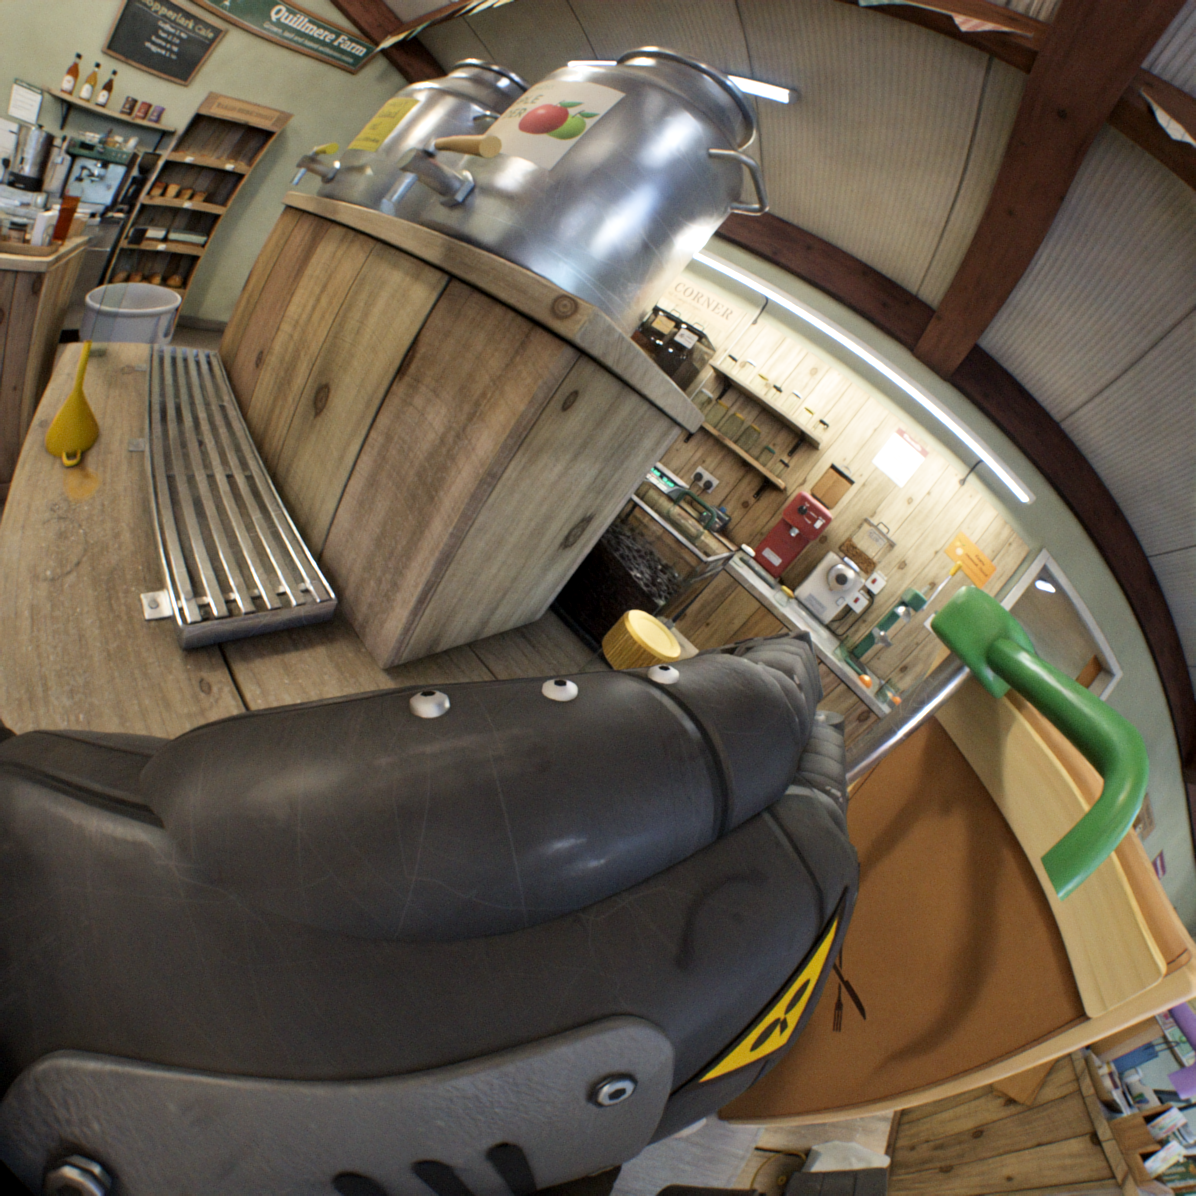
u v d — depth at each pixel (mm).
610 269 295
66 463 184
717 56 924
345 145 1892
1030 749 102
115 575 203
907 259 1510
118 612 191
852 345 1731
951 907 111
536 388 247
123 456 264
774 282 2073
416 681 362
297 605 305
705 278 2239
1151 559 1127
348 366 327
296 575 349
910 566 1969
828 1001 145
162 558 230
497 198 245
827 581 1971
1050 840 77
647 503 596
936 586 1915
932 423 1835
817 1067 115
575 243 270
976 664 113
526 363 248
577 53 1226
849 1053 105
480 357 262
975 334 1331
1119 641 1361
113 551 211
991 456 1500
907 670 2021
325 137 1686
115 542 216
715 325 2241
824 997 149
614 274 301
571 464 343
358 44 898
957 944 96
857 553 1877
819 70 721
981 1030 52
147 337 832
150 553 243
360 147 319
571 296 218
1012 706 118
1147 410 716
